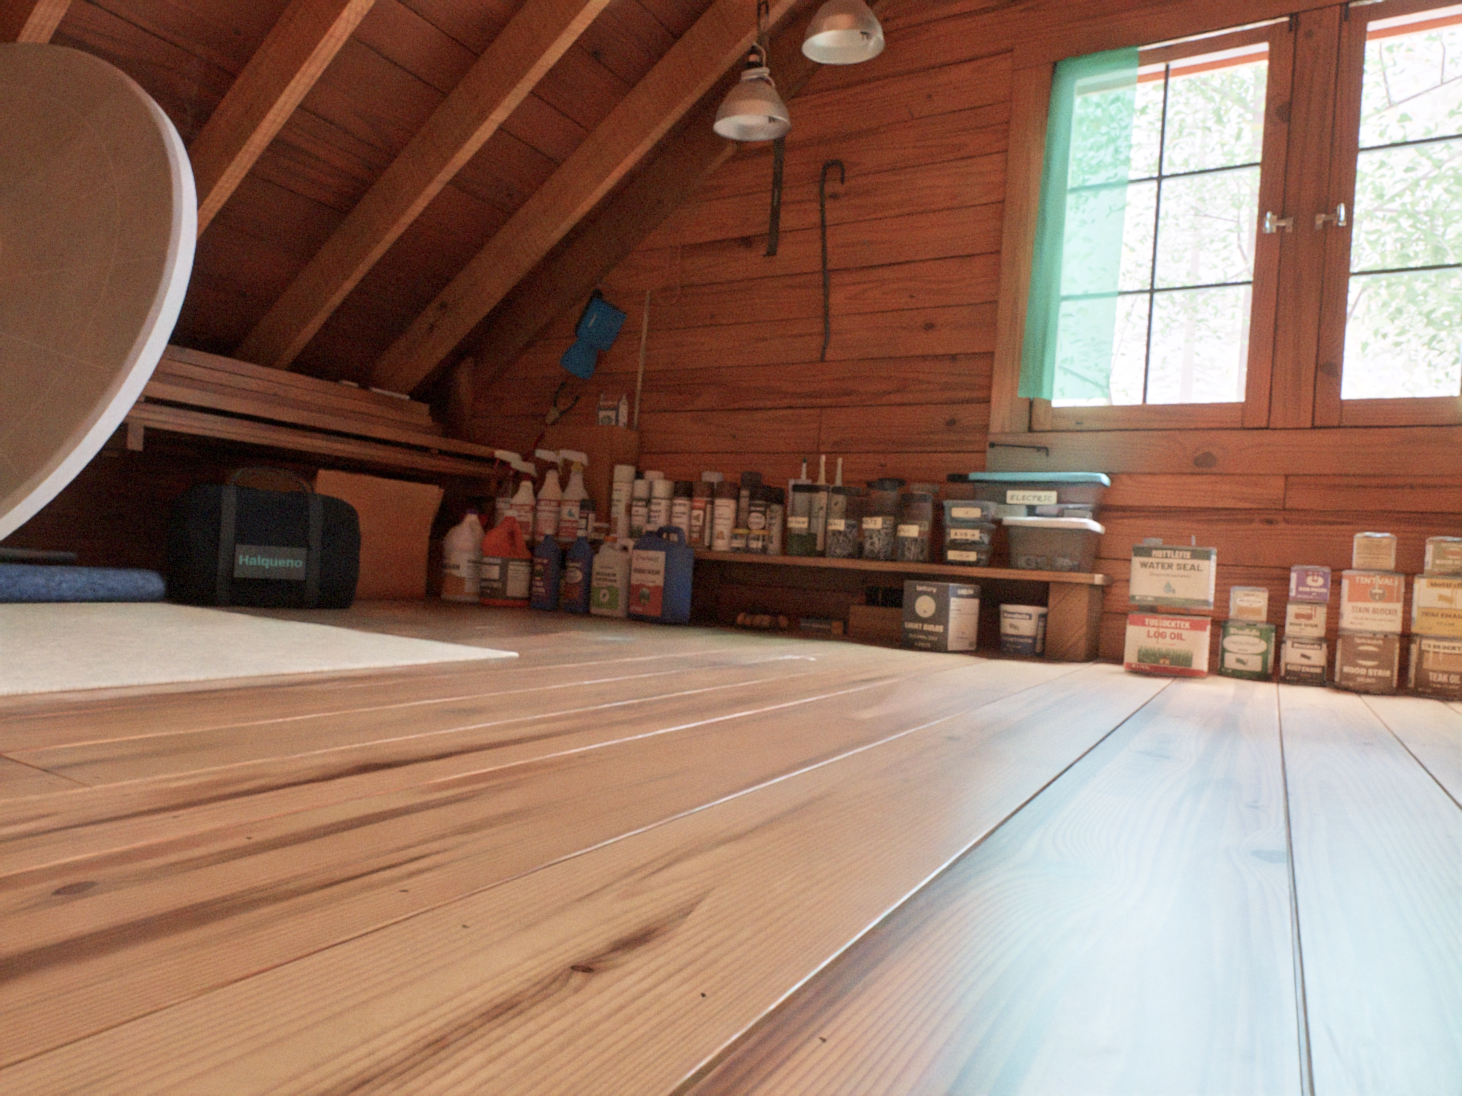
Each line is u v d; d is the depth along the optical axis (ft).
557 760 2.644
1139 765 3.146
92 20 6.483
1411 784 3.136
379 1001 1.193
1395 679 6.307
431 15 7.575
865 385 9.029
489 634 6.319
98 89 5.482
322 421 8.970
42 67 5.640
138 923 1.380
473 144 8.201
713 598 9.609
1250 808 2.614
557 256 10.820
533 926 1.463
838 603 9.105
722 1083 1.057
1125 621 7.792
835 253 9.232
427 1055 1.074
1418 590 6.356
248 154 7.299
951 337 8.614
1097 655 7.783
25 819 1.817
